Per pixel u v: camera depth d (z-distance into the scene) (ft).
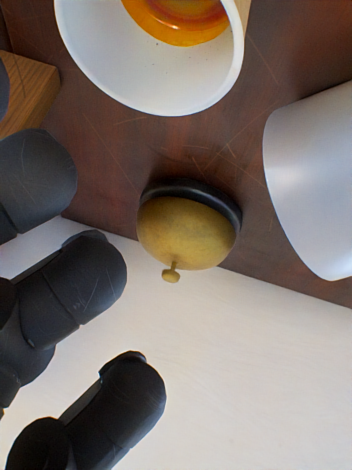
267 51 0.617
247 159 0.844
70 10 0.425
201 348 1.238
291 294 1.355
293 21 0.566
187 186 0.940
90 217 1.300
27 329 0.348
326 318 1.331
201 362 1.219
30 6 0.669
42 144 0.325
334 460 1.142
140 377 0.370
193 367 1.210
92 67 0.476
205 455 1.108
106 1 0.486
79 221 1.350
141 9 0.537
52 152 0.327
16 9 0.682
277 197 0.534
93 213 1.269
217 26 0.530
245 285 1.349
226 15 0.518
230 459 1.111
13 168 0.310
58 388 1.139
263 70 0.648
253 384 1.208
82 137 0.941
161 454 1.097
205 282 1.337
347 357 1.281
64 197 0.338
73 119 0.893
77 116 0.880
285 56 0.616
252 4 0.562
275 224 1.027
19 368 0.359
